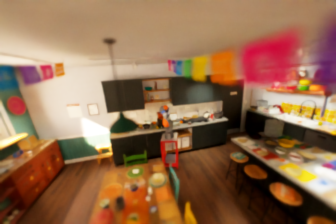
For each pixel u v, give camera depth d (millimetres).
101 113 3643
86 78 3335
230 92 4551
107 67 3394
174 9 726
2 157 200
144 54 2114
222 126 4053
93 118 3622
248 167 2296
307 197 1830
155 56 2392
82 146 3726
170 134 3087
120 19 813
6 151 2610
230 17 860
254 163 2643
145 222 1414
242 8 760
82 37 1116
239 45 1790
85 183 2988
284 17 935
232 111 4788
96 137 3763
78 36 1087
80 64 2934
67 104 3371
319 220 1454
